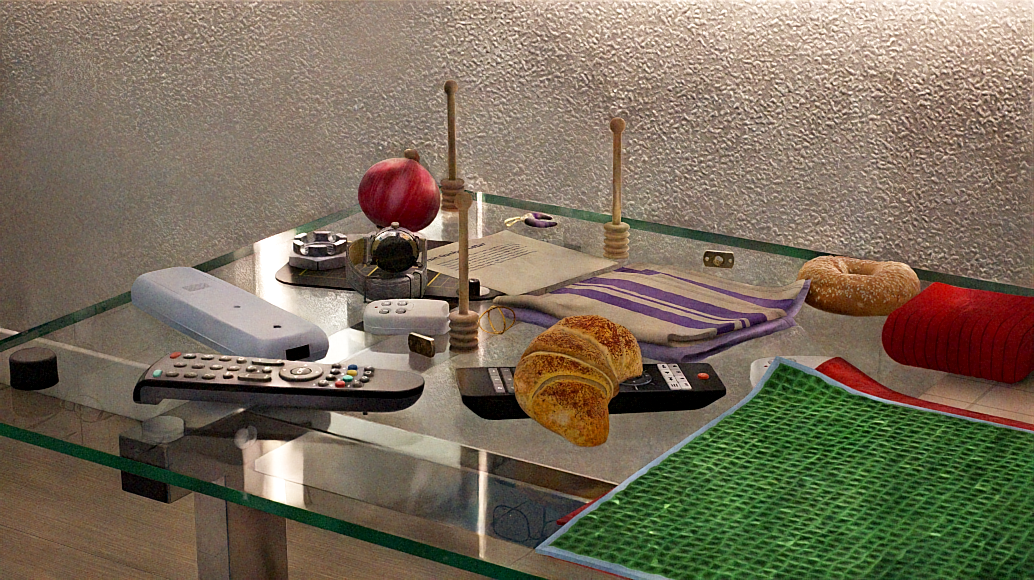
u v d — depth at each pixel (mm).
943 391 1281
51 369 1287
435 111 2734
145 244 3104
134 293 1432
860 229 2436
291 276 1500
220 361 1280
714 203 2536
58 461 3043
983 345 1281
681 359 1329
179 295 1392
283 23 2837
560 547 1049
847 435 1188
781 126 2456
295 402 1241
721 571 1017
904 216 2400
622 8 2532
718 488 1115
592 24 2563
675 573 1019
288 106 2873
